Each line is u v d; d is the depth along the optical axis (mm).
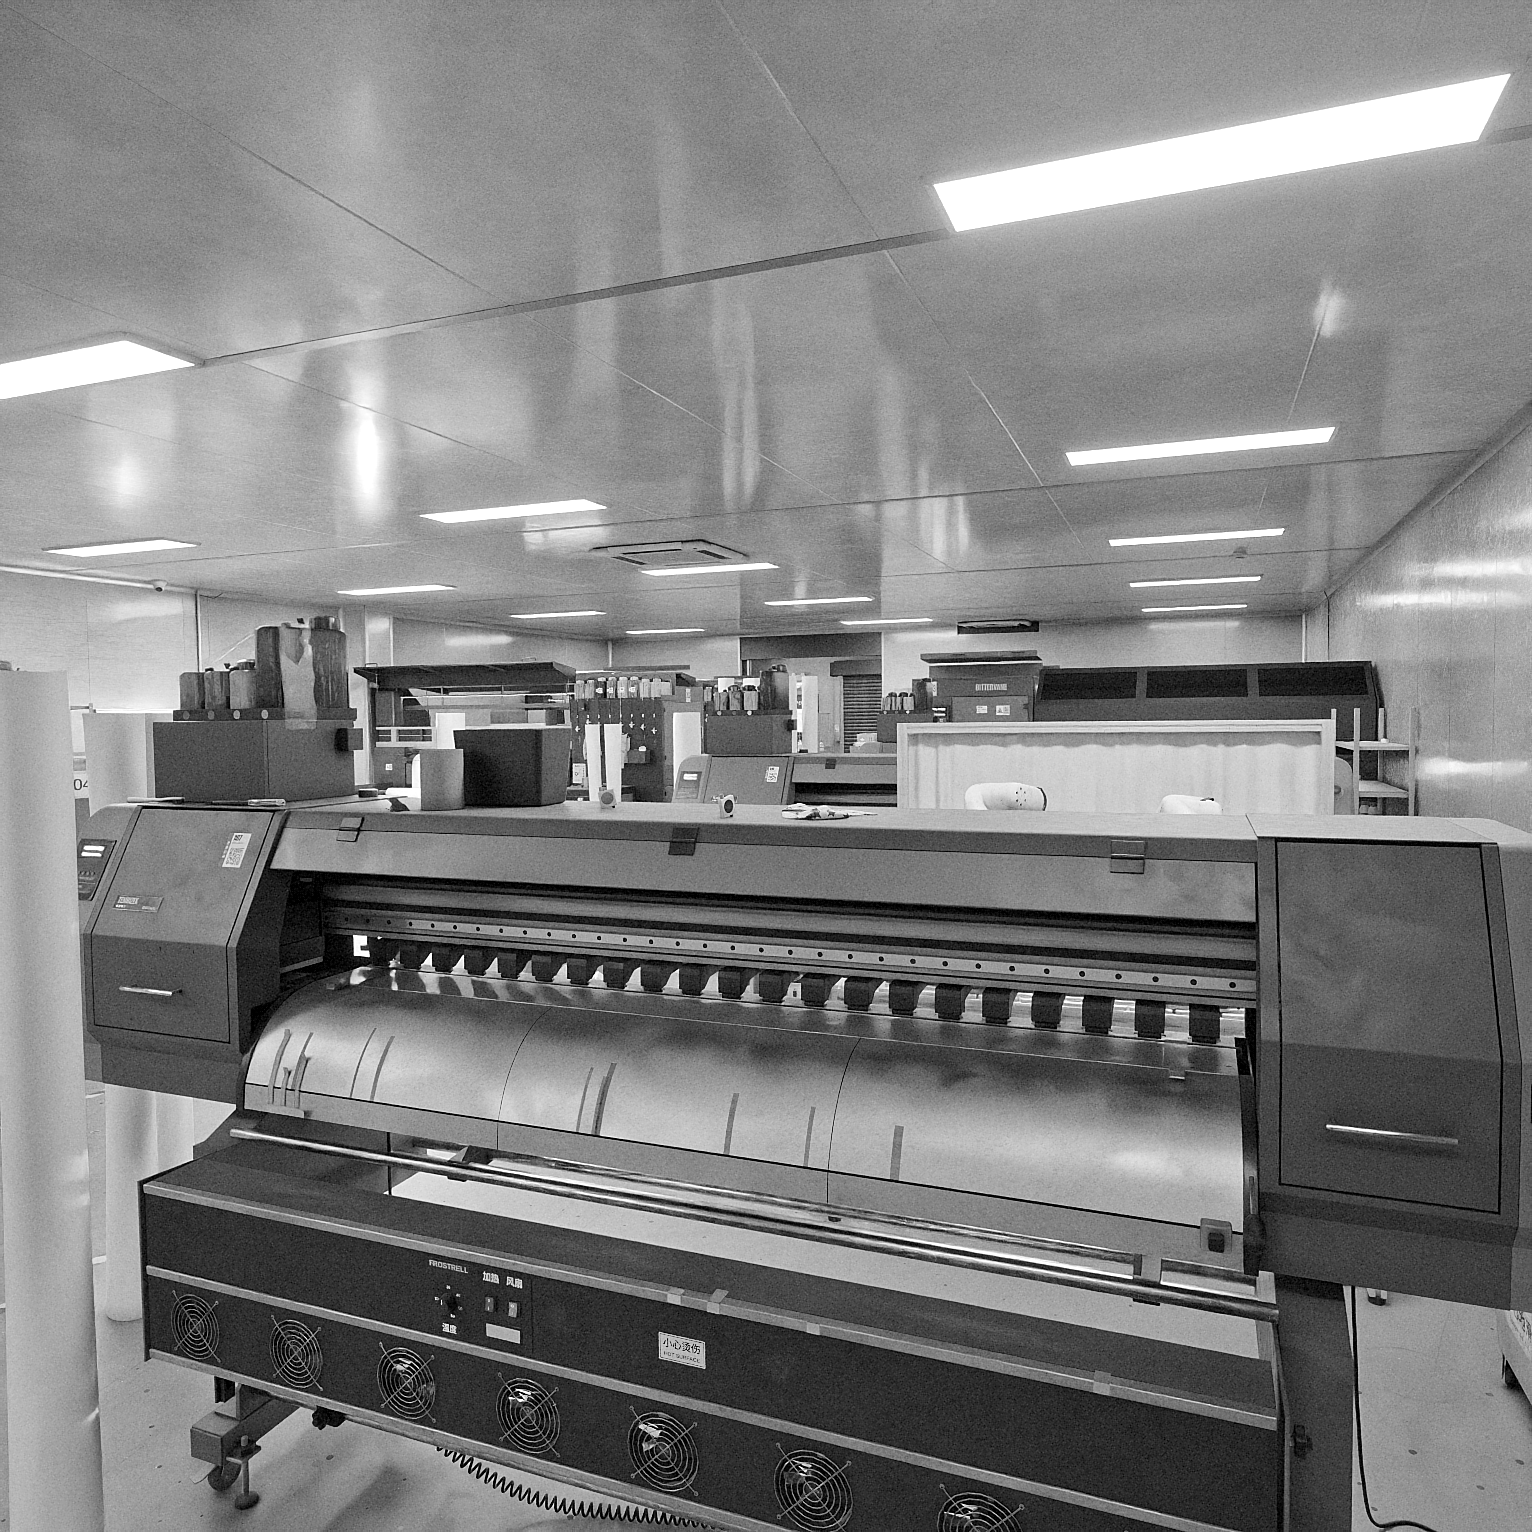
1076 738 4152
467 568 9261
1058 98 2273
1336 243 2996
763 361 3939
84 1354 1817
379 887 2461
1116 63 2153
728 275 3164
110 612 9624
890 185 2639
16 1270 1763
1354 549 8729
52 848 1761
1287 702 8509
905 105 2293
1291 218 2840
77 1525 1807
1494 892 1457
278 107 2275
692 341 3721
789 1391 1530
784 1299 1569
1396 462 5665
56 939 1769
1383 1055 1424
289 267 3078
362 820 2204
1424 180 2644
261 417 4593
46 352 3715
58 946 1771
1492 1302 1417
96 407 4421
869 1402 1486
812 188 2650
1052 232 2907
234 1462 2162
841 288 3273
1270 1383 1360
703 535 7708
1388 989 1451
